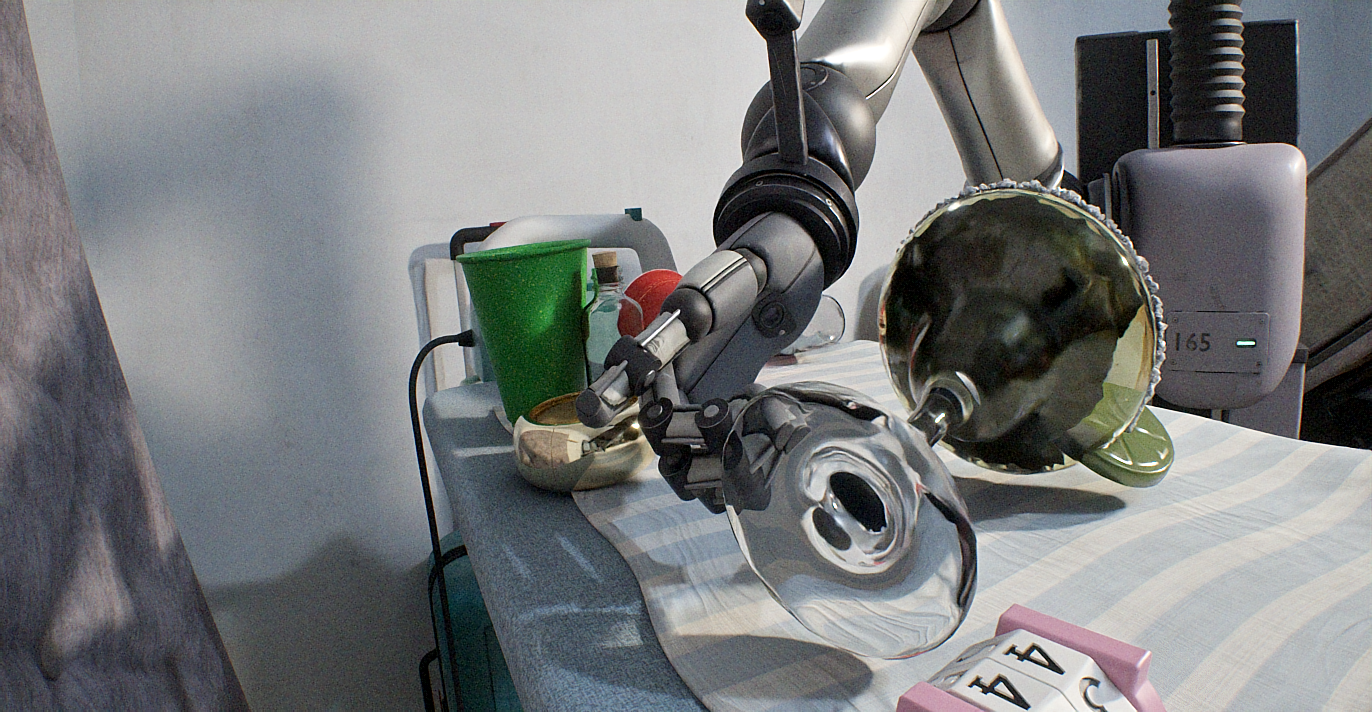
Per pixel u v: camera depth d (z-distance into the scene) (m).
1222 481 0.303
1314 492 0.278
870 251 1.530
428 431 0.527
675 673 0.213
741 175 0.315
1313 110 2.202
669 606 0.245
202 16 1.014
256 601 1.139
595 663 0.220
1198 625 0.206
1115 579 0.238
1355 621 0.192
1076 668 0.123
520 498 0.355
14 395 0.386
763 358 0.300
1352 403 2.178
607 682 0.211
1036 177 0.646
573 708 0.201
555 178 1.253
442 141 1.174
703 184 1.363
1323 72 2.213
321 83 1.093
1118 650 0.125
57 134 0.872
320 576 1.176
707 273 0.265
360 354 1.163
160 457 1.061
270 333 1.106
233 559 1.119
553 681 0.215
